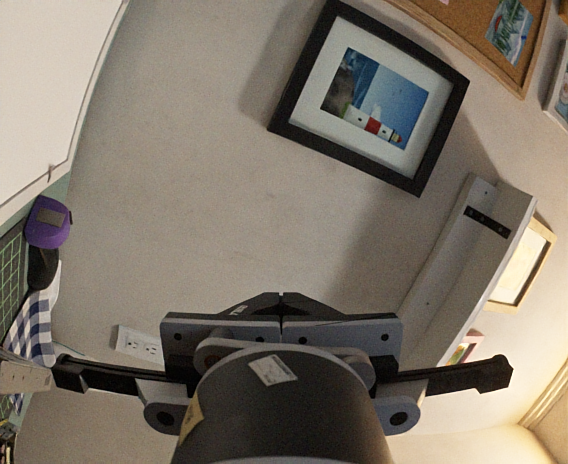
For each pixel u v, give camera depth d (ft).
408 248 2.303
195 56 1.660
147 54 1.602
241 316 0.425
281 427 0.204
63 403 1.930
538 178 2.358
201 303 2.148
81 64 1.099
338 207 2.103
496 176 2.261
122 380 0.371
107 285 1.986
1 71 0.580
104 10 1.045
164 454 2.005
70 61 0.985
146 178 1.828
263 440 0.192
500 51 1.895
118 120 1.688
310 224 2.106
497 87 2.029
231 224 2.013
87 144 1.690
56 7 0.693
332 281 2.271
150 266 2.002
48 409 1.800
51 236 1.206
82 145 1.685
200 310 2.164
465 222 2.233
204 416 0.237
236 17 1.627
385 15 1.753
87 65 1.165
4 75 0.603
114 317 2.068
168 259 2.009
